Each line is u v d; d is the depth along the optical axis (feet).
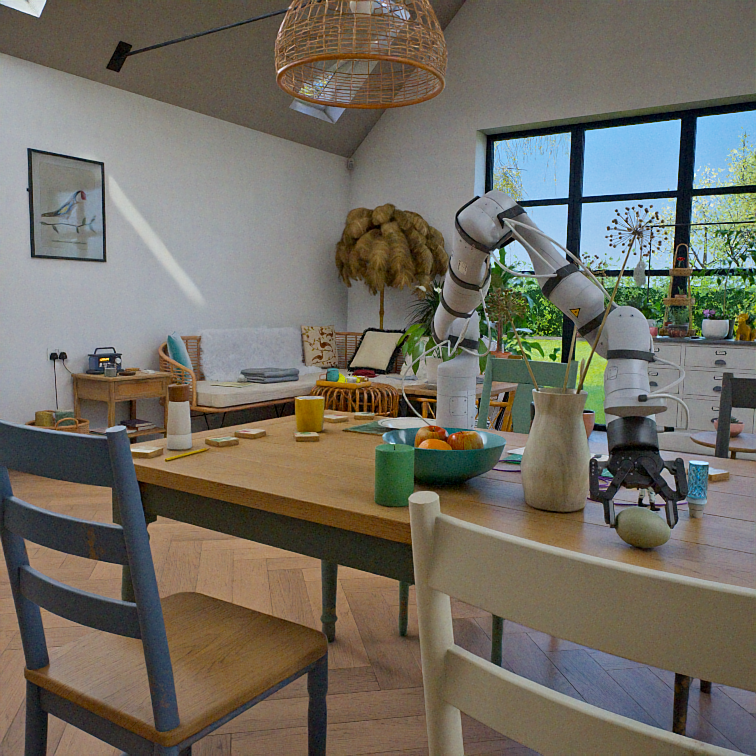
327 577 7.561
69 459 3.337
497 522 3.841
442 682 2.267
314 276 23.520
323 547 4.415
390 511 4.008
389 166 23.802
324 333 23.119
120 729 3.757
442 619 2.219
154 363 18.395
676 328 18.415
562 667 7.228
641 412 3.565
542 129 21.591
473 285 4.646
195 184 19.102
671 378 18.489
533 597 1.898
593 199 20.892
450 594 2.109
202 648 4.390
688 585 1.661
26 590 3.920
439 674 2.261
